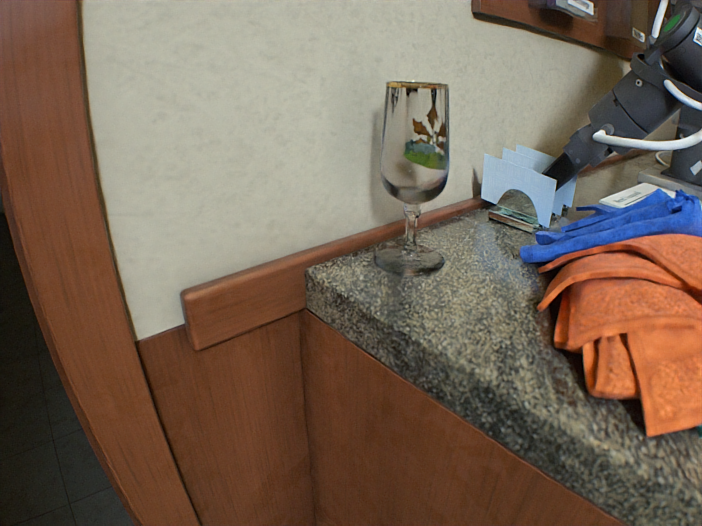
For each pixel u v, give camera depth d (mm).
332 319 351
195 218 302
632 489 173
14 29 173
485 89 465
